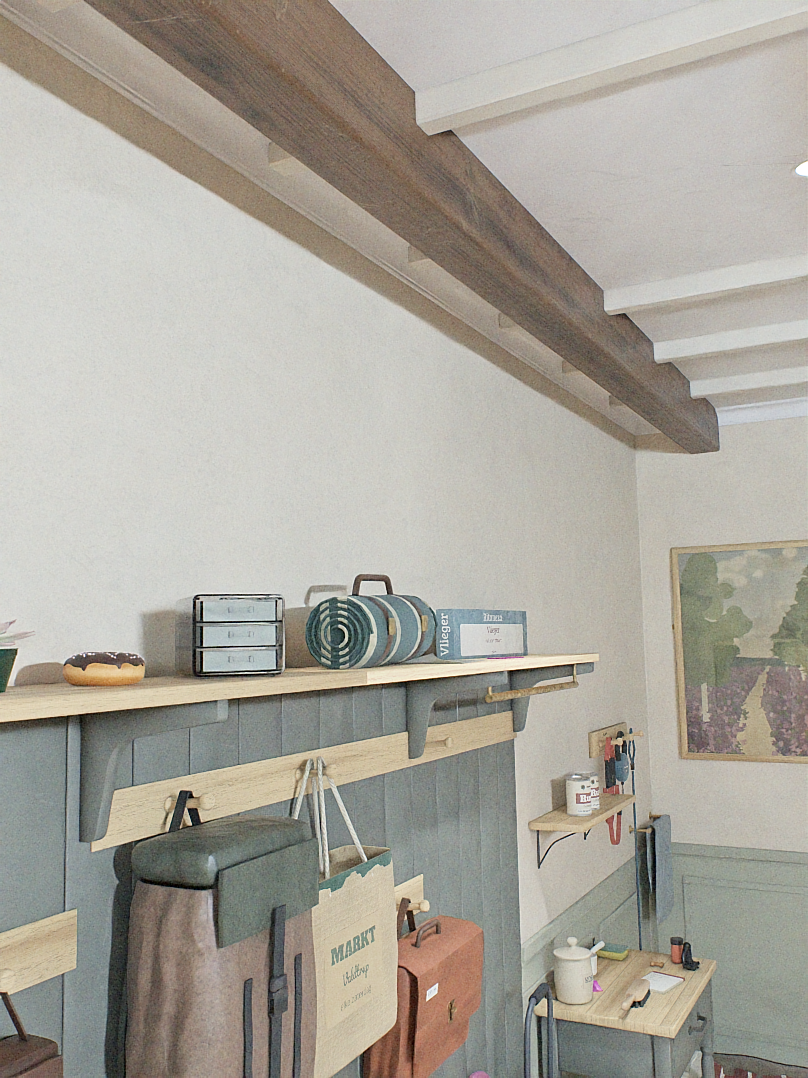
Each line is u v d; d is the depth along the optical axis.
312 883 1.515
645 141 1.899
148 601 1.556
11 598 1.322
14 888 1.273
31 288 1.389
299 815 1.853
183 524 1.643
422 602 2.010
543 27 1.536
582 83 1.591
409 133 1.677
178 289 1.673
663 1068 2.690
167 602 1.595
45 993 1.305
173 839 1.400
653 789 4.216
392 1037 1.938
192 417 1.683
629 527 4.201
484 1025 2.519
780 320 3.011
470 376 2.774
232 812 1.670
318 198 2.058
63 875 1.346
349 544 2.119
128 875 1.453
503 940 2.666
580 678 3.467
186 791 1.515
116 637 1.489
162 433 1.612
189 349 1.688
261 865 1.404
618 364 2.824
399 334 2.399
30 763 1.309
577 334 2.527
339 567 2.076
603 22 1.527
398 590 2.304
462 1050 2.396
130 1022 1.353
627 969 3.149
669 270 2.577
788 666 3.993
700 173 2.036
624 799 3.288
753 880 3.999
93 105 1.523
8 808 1.273
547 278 2.286
